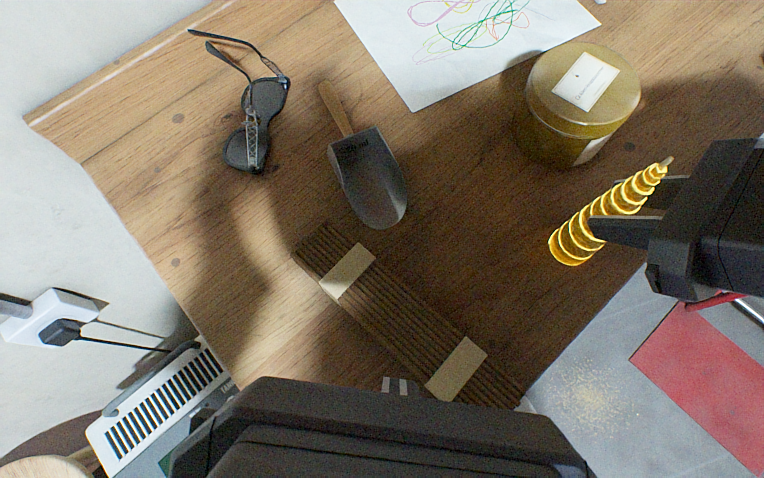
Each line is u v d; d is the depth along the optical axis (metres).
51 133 0.405
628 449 1.086
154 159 0.450
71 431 0.901
